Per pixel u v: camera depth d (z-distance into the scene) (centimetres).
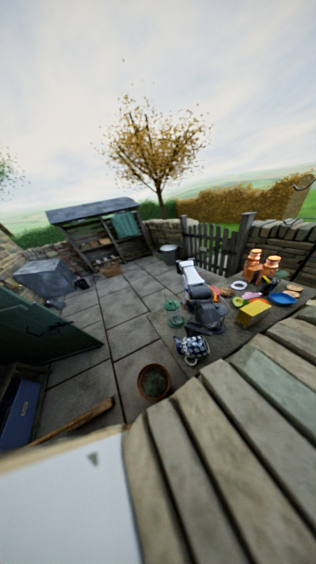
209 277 223.9
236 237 152.3
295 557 14.8
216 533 16.0
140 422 26.3
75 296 252.0
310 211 451.0
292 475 18.6
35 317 93.3
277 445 20.7
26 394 102.2
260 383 27.4
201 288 45.5
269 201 377.7
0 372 96.2
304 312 41.3
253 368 29.6
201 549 15.5
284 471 19.0
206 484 19.4
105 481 17.5
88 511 14.1
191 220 231.7
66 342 123.5
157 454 23.3
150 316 83.5
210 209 551.8
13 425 85.1
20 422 89.2
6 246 250.7
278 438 21.2
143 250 363.7
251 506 17.6
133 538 16.5
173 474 20.1
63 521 12.0
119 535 15.3
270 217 394.9
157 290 218.9
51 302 218.6
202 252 220.7
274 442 21.0
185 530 18.2
